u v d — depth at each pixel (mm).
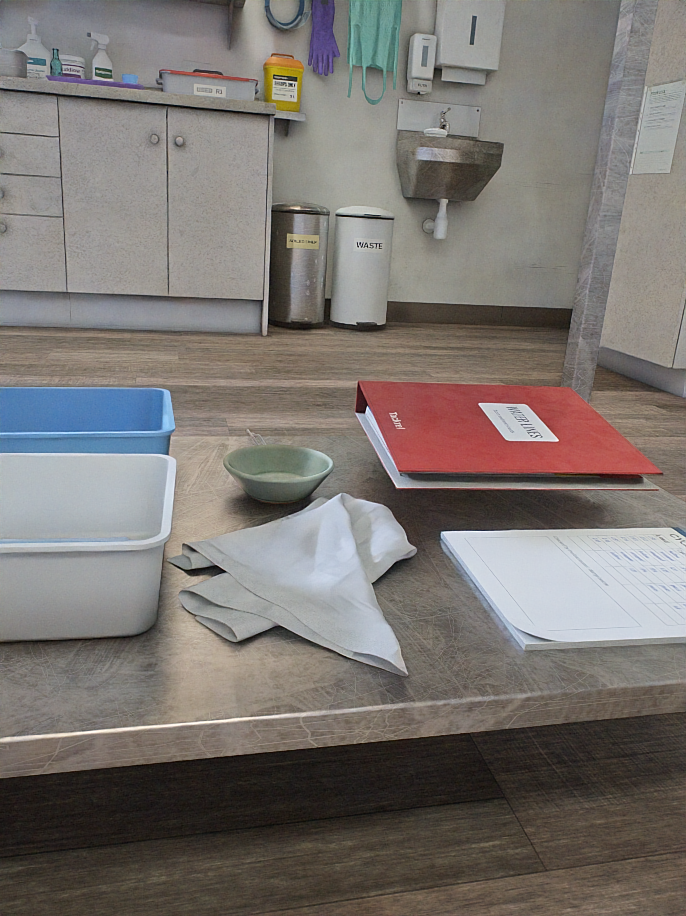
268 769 725
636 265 2649
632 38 996
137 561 540
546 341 3586
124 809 666
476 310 3988
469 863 634
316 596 630
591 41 3681
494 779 732
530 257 3965
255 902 586
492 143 3375
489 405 1000
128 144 2860
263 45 3373
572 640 594
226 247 3057
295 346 3002
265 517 809
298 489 826
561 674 560
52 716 478
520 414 982
